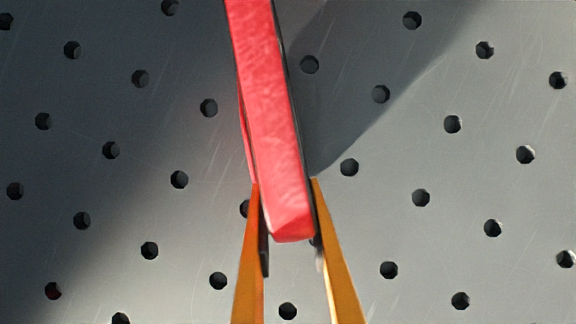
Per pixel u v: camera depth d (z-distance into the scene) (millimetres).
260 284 103
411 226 259
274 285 263
